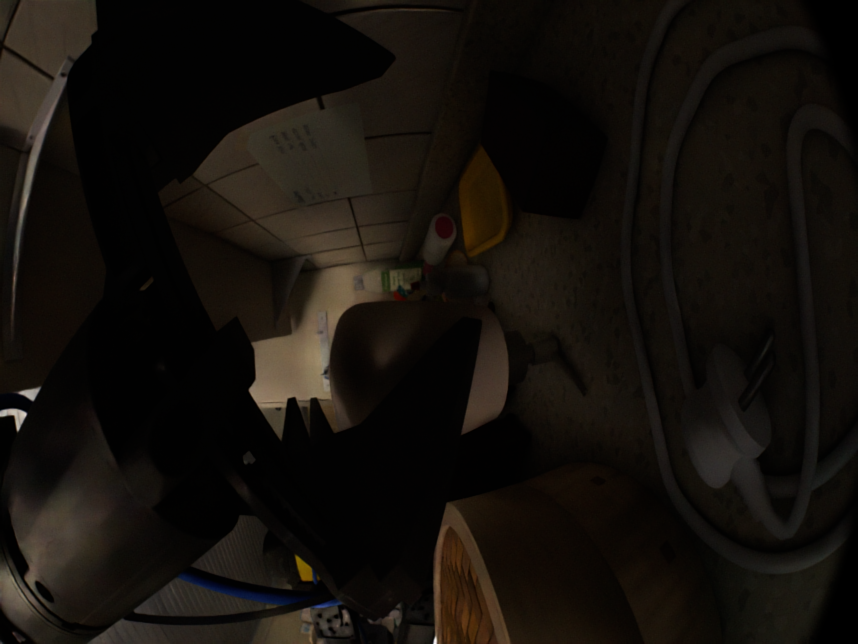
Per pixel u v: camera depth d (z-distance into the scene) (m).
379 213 0.525
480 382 0.132
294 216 0.470
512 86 0.105
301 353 0.981
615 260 0.095
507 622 0.052
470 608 0.104
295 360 0.982
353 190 0.406
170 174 0.054
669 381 0.060
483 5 0.098
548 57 0.106
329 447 0.094
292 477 0.061
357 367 0.127
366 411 0.130
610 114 0.074
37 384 0.078
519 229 0.204
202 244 0.404
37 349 0.082
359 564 0.052
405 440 0.075
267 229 0.501
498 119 0.128
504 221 0.202
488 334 0.137
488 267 0.287
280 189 0.359
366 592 0.053
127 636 0.439
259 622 1.755
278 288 0.764
